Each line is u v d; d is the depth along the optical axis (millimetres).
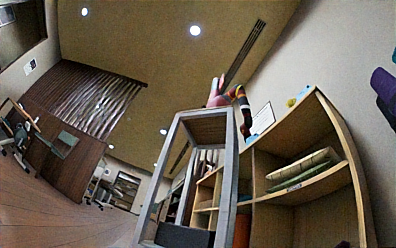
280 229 544
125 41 1969
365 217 100
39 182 691
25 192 278
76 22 1566
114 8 1469
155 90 2754
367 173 249
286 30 1297
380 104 179
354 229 182
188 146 4372
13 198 144
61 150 1347
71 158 1366
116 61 2314
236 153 848
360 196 140
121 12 1540
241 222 709
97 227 691
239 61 2158
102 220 1029
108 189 2564
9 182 185
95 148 1588
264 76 1674
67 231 319
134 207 5688
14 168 351
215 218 970
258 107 1615
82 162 1411
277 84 1333
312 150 691
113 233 749
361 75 343
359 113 374
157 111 3243
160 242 395
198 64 2154
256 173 722
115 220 1427
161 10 1524
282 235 523
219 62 2054
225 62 2031
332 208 383
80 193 1194
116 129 4335
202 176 1919
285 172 529
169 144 653
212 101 951
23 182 345
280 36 1436
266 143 786
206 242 360
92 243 374
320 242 327
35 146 1135
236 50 1836
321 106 488
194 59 2096
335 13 437
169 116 3300
